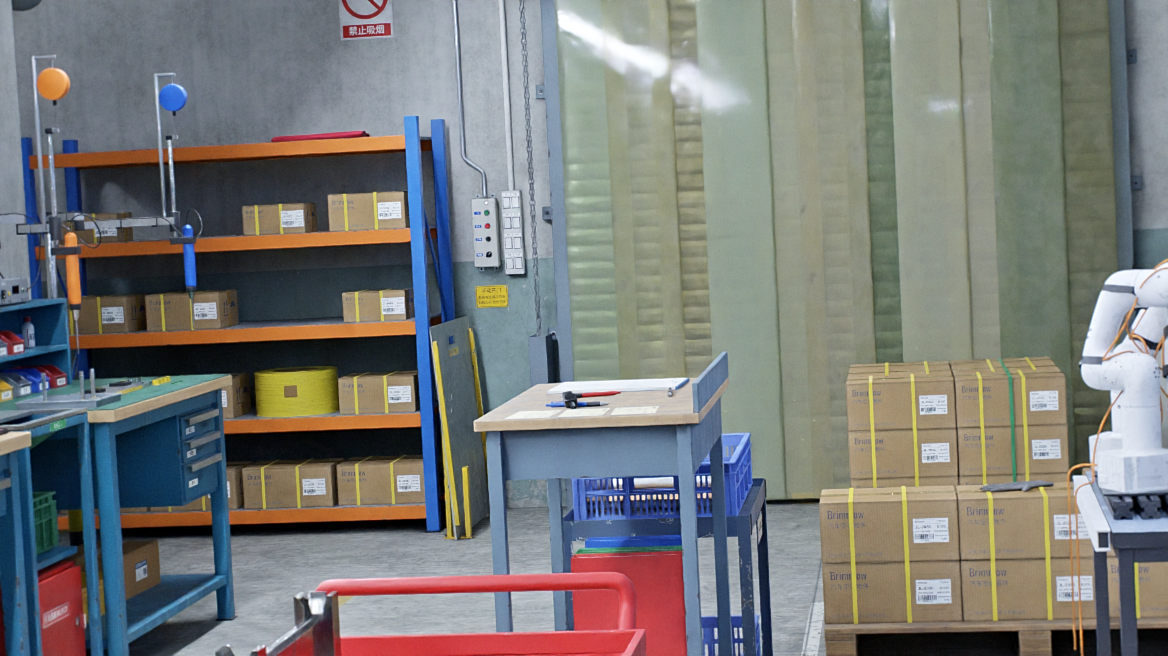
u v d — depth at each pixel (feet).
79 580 21.088
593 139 32.129
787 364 31.833
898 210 31.536
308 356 33.105
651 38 31.947
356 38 32.671
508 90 32.341
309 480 31.131
